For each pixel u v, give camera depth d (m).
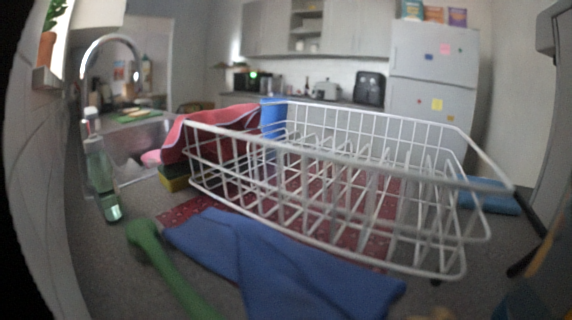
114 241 0.157
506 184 0.131
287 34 2.203
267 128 0.556
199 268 0.171
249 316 0.131
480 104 1.782
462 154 1.389
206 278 0.161
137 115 0.804
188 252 0.176
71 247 0.102
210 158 0.380
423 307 0.143
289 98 2.006
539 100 0.757
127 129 0.652
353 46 1.936
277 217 0.278
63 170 0.227
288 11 2.130
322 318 0.128
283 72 2.651
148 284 0.128
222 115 0.348
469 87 1.269
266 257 0.202
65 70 0.397
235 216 0.246
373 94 1.804
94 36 0.548
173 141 0.247
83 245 0.120
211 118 0.320
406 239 0.218
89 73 1.496
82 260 0.100
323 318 0.128
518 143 1.012
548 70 0.630
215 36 3.121
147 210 0.235
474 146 0.242
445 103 1.376
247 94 2.251
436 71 1.353
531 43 0.784
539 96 0.756
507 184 0.129
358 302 0.145
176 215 0.242
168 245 0.188
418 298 0.155
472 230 0.250
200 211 0.263
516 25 0.956
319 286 0.160
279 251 0.192
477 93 1.774
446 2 1.671
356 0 1.800
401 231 0.262
